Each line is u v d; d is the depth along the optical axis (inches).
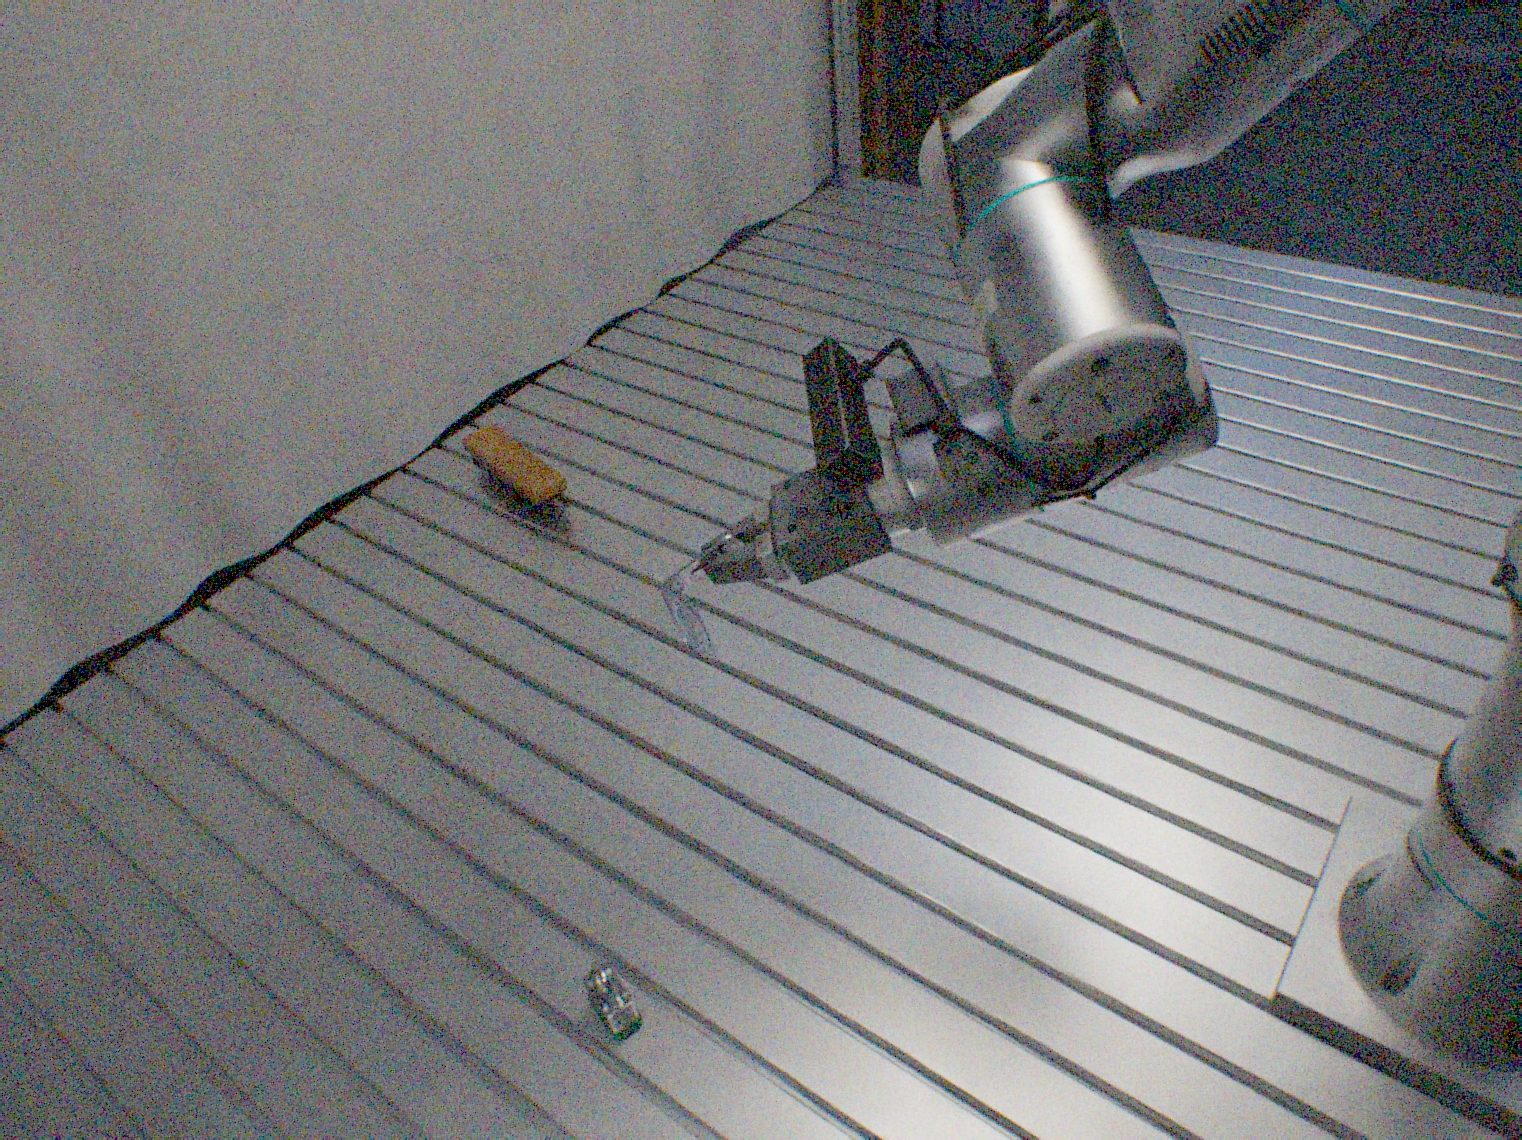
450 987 31.42
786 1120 27.79
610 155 57.02
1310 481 45.51
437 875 34.41
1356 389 50.33
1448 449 46.58
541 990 31.11
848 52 68.78
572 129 54.84
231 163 41.40
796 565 28.39
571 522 47.86
